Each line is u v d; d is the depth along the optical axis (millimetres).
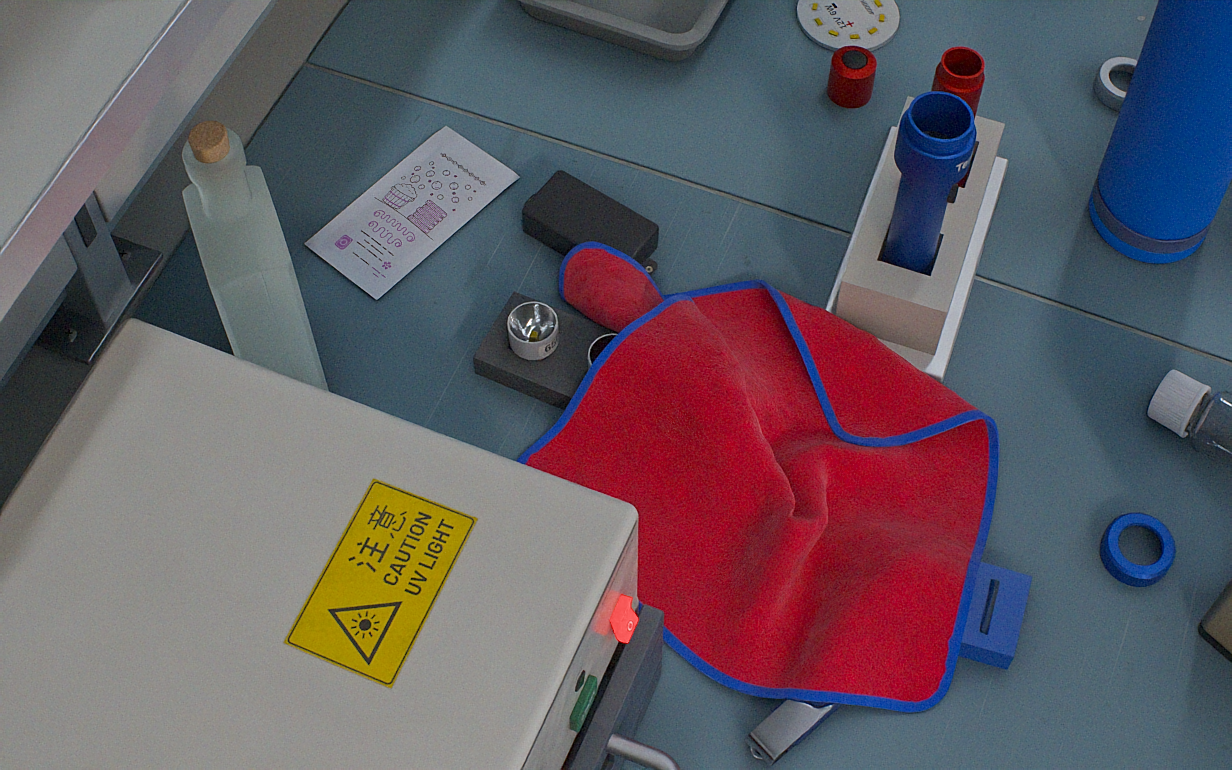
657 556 800
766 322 874
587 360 846
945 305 823
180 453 636
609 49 985
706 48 984
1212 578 790
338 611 599
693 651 773
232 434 641
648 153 940
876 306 838
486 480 628
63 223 499
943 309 821
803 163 935
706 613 783
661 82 970
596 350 835
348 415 645
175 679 585
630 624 651
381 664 588
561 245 893
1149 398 847
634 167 939
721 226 911
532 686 583
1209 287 885
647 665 695
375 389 857
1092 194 906
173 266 903
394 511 621
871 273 834
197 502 624
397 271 895
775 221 913
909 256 829
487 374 856
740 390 806
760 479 798
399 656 589
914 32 990
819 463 811
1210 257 896
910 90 965
